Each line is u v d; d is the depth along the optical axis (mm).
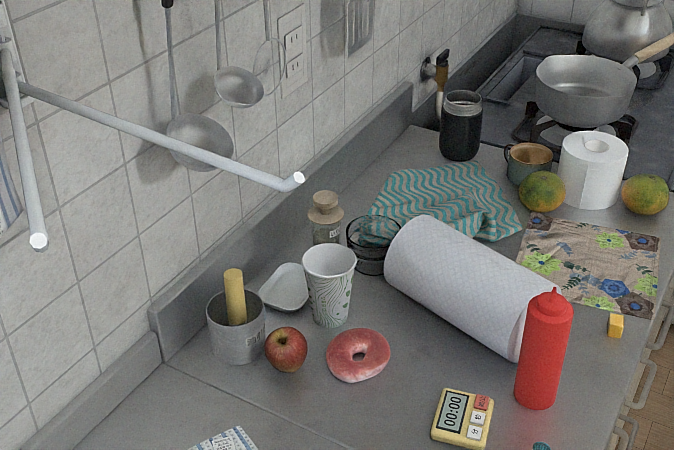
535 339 1011
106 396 1061
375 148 1583
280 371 1130
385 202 1468
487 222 1388
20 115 641
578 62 1704
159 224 1073
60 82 853
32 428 973
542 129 1636
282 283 1288
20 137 611
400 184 1515
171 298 1121
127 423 1067
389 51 1550
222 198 1188
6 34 762
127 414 1079
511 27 2161
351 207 1465
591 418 1067
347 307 1203
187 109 1054
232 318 1136
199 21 1024
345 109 1457
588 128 1646
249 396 1102
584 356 1158
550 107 1603
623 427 2141
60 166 888
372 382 1121
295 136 1325
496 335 1096
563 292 1269
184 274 1159
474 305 1113
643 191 1402
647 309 1236
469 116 1526
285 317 1229
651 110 1758
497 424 1060
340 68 1394
